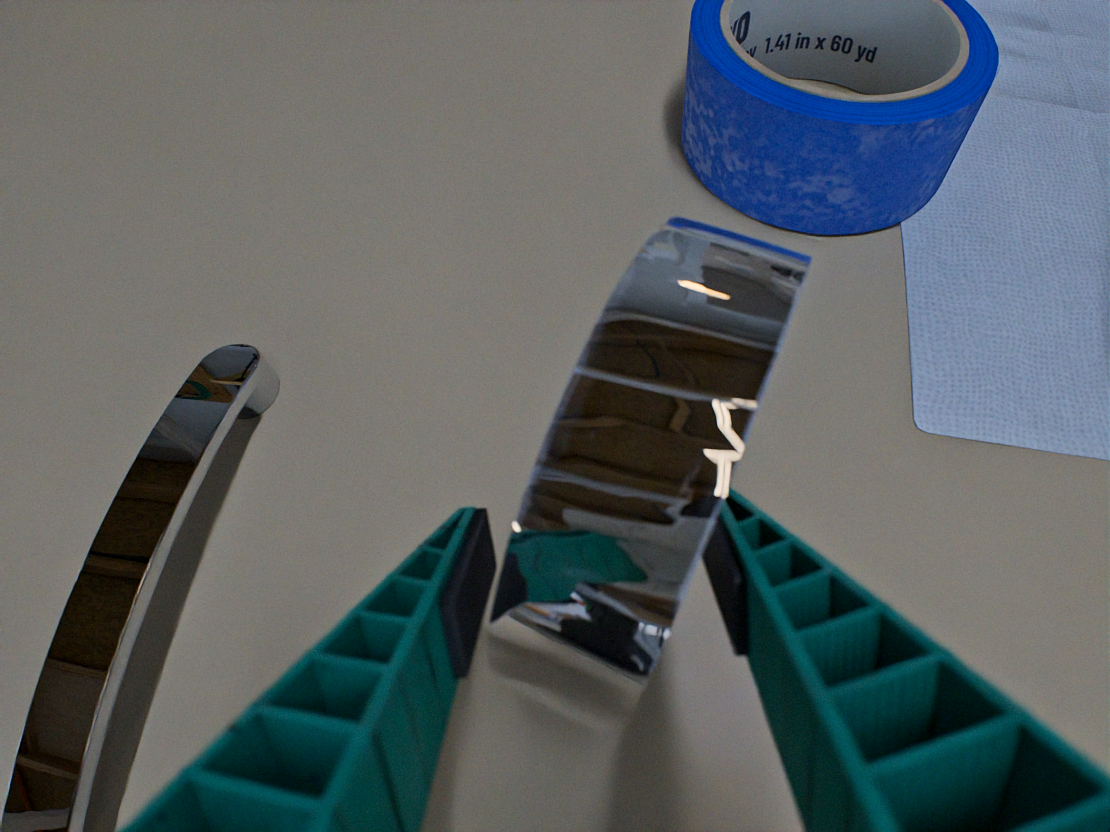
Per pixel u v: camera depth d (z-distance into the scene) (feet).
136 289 0.776
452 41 0.947
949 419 0.612
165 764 0.529
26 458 0.680
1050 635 0.518
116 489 0.653
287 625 0.577
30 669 0.573
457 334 0.703
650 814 0.489
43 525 0.641
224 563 0.608
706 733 0.512
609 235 0.748
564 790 0.502
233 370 0.635
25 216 0.866
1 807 0.517
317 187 0.826
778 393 0.642
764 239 0.729
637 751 0.510
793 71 0.839
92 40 1.073
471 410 0.660
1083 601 0.527
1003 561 0.550
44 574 0.616
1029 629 0.522
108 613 0.498
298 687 0.231
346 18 1.005
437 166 0.824
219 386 0.621
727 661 0.535
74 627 0.495
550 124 0.842
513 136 0.837
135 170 0.882
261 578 0.599
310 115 0.896
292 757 0.212
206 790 0.179
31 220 0.860
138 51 1.032
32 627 0.592
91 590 0.508
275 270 0.768
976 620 0.530
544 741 0.519
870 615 0.221
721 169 0.722
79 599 0.505
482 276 0.736
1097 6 0.901
